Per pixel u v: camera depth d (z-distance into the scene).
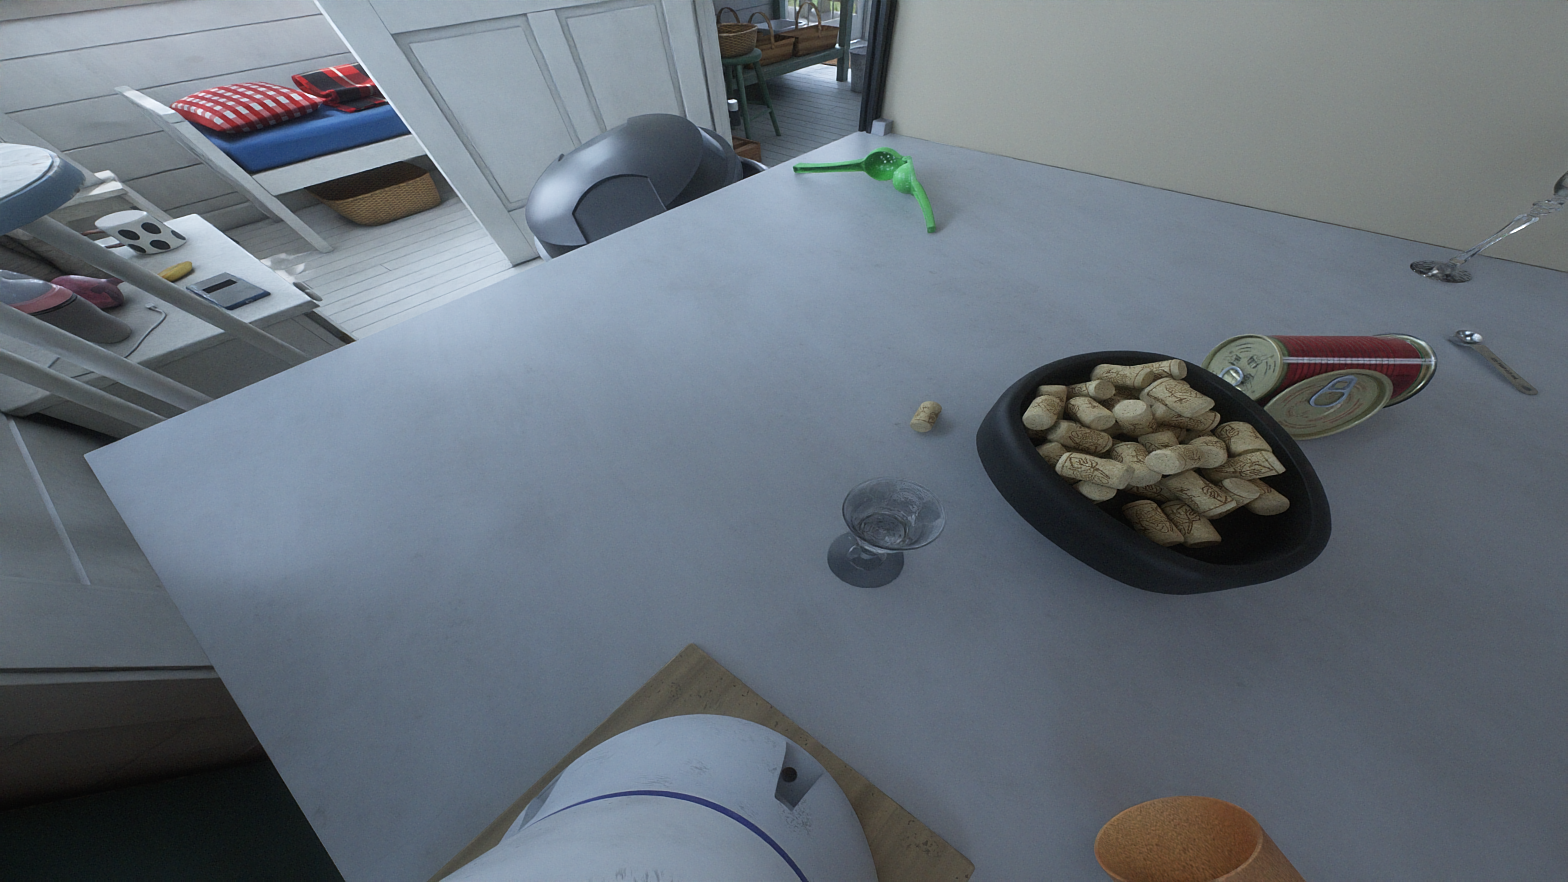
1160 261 0.622
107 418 0.765
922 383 0.489
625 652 0.329
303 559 0.380
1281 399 0.408
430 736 0.300
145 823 0.499
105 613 0.480
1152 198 0.733
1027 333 0.536
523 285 0.620
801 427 0.455
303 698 0.316
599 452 0.442
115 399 0.645
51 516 0.577
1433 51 0.516
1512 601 0.337
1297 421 0.422
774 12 3.193
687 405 0.477
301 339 0.876
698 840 0.151
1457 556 0.359
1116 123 0.720
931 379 0.493
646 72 1.666
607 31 1.509
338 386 0.506
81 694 0.417
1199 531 0.299
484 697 0.313
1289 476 0.313
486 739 0.298
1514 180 0.553
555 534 0.389
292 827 0.594
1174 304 0.563
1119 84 0.683
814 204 0.746
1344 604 0.339
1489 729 0.289
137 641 0.475
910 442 0.441
